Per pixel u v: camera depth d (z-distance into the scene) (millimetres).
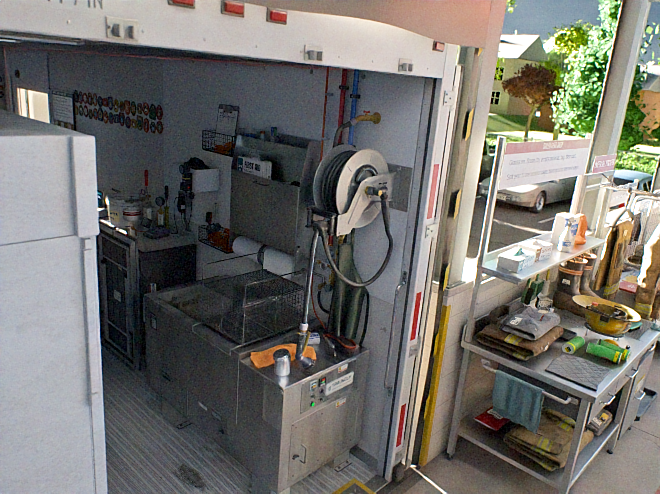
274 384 2752
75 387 1753
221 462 3323
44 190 1530
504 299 3687
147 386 4041
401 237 2927
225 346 3005
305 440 2939
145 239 4105
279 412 2758
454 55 2626
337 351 3115
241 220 3625
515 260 3056
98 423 1850
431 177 2756
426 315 3140
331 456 3171
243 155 3567
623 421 3647
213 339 3080
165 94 4324
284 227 3334
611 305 3527
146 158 4716
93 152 1578
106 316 4441
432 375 3252
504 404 3083
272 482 2903
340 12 1965
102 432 1870
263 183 3407
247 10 1732
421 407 3310
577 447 2904
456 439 3479
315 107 3216
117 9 1444
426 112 2697
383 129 2898
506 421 3506
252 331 3171
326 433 3067
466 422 3514
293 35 1890
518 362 3079
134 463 3252
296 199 3219
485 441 3339
